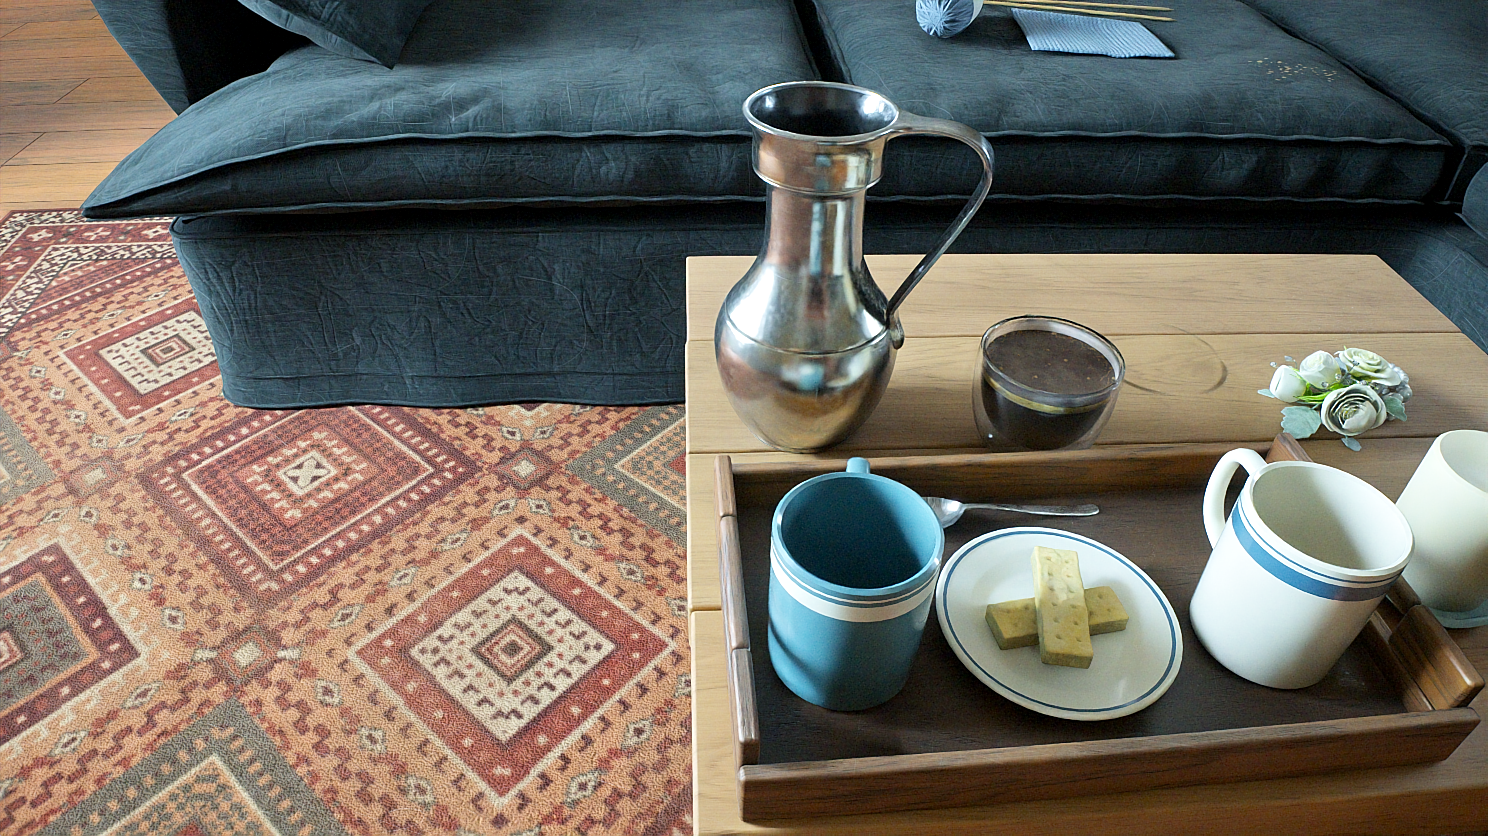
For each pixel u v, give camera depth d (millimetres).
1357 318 793
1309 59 1274
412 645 1012
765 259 578
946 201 1182
